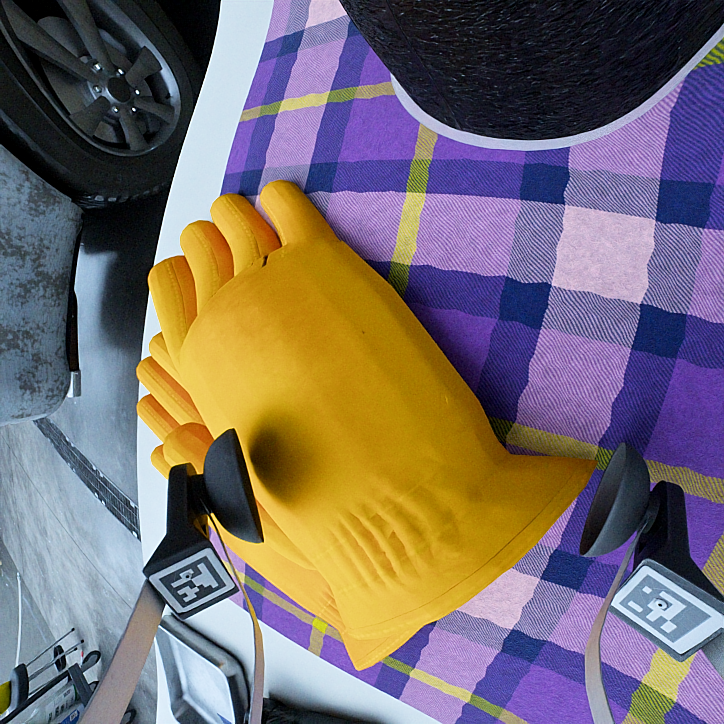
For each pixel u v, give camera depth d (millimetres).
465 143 144
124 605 2067
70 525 2424
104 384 1791
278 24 190
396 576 107
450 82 106
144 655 67
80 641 2717
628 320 122
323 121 178
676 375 114
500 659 149
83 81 890
